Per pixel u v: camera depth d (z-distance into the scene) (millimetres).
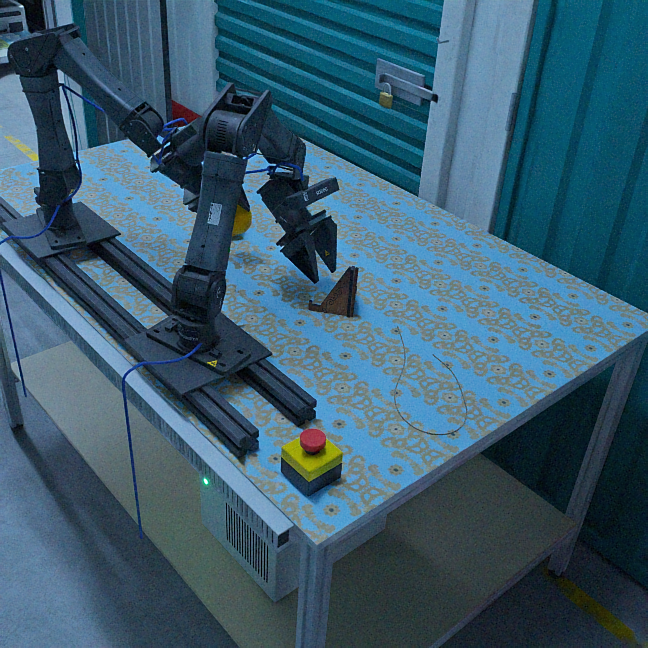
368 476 1232
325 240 1576
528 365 1491
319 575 1188
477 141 2043
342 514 1166
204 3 2711
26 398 2582
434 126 2084
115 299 1599
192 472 2037
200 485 1825
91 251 1750
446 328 1577
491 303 1662
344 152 2428
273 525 1145
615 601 2053
